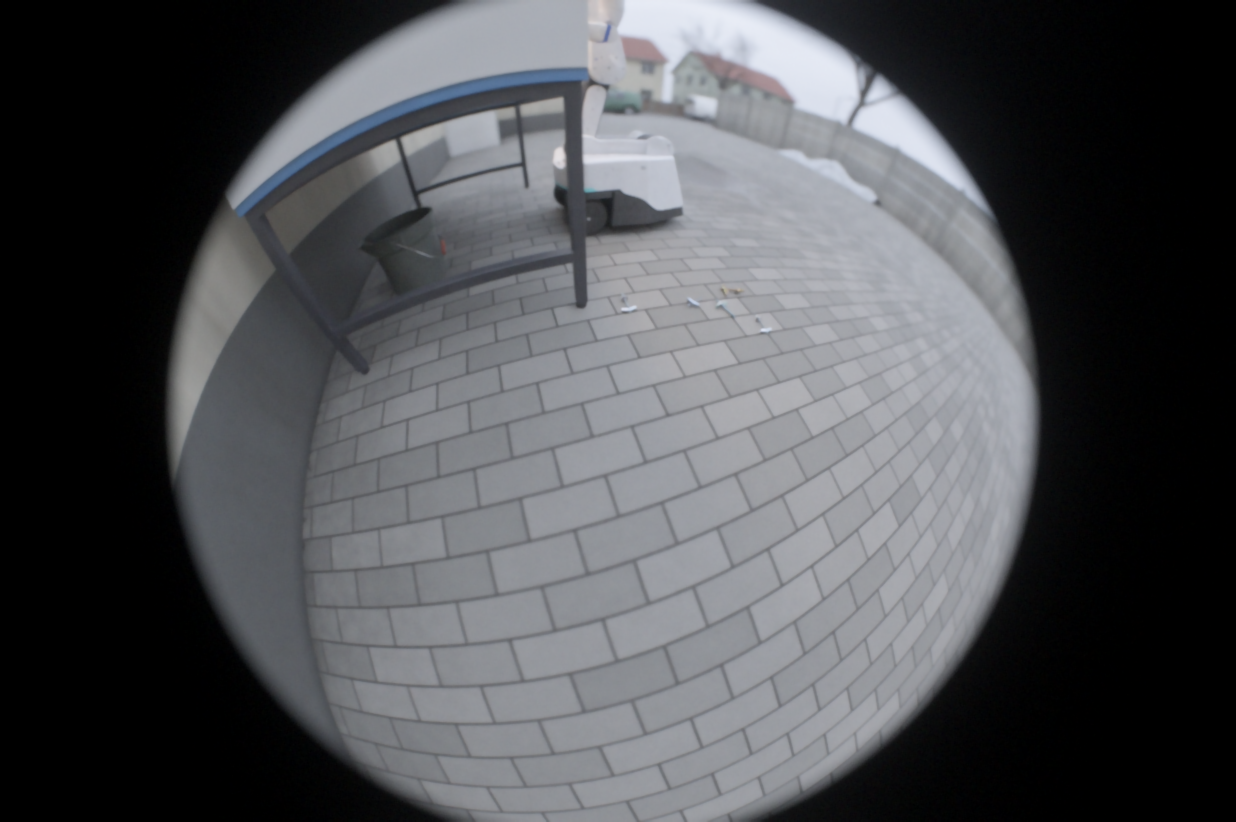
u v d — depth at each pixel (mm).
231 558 219
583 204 613
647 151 970
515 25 181
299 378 628
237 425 341
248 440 376
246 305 367
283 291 530
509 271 716
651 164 965
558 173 1018
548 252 733
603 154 951
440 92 264
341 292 899
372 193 1090
